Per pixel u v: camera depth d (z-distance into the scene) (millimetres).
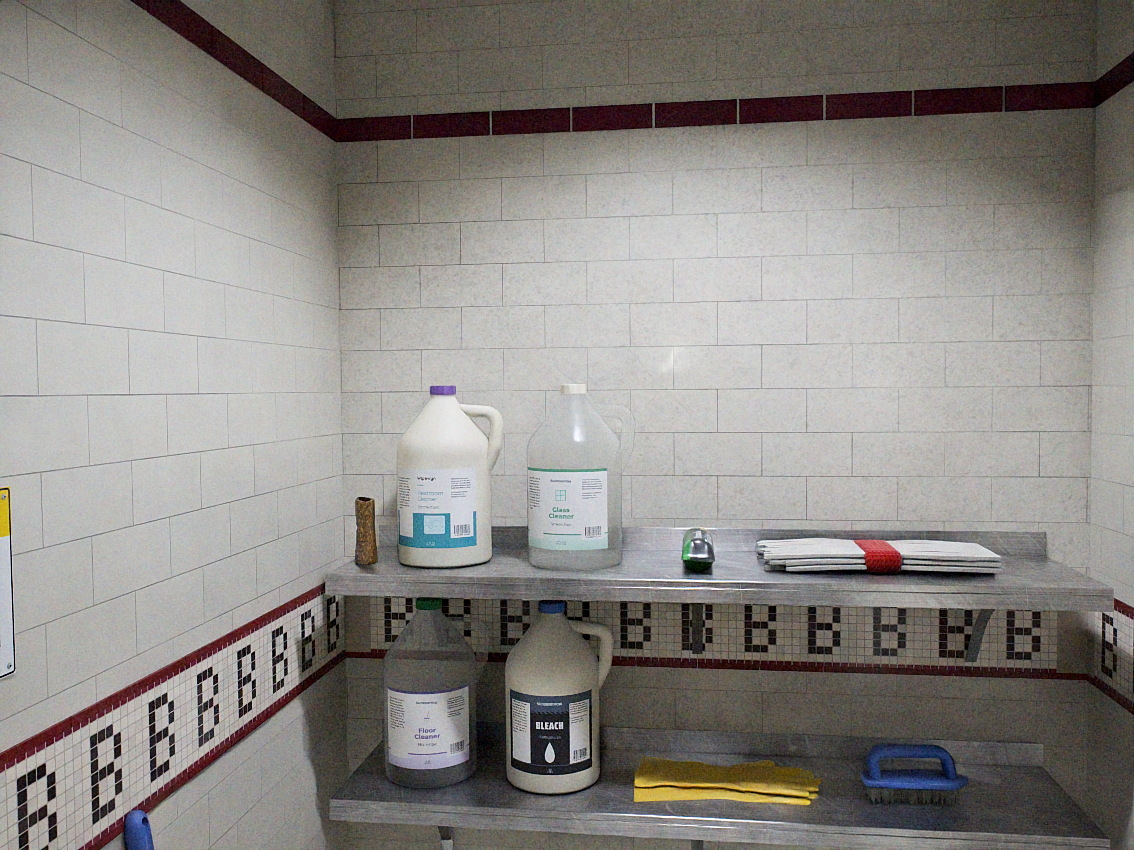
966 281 1571
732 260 1620
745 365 1625
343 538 1735
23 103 909
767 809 1433
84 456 998
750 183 1611
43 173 937
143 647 1104
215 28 1268
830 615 1620
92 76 1014
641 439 1654
